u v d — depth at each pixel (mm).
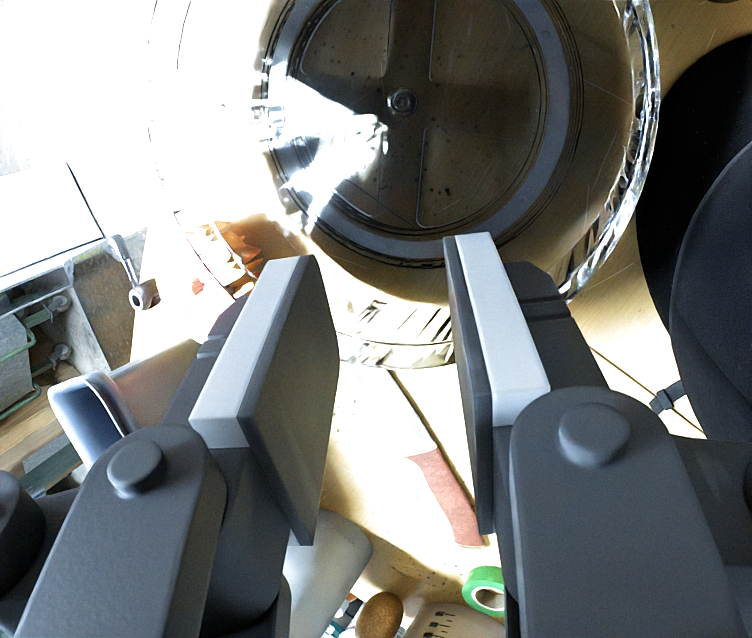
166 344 513
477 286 55
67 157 1838
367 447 439
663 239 242
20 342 1959
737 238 172
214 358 58
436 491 413
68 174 1830
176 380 436
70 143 1793
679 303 230
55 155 1874
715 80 205
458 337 57
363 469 455
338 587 443
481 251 62
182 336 493
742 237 169
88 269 1470
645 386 304
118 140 1654
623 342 299
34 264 1632
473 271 58
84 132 1726
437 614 477
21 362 2031
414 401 393
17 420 2141
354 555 475
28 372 2117
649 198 244
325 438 66
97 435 438
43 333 2608
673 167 227
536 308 56
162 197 424
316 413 63
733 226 177
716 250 187
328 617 424
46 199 1720
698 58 214
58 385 383
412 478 432
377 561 513
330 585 436
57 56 1630
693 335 209
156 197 428
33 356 2455
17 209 1605
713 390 191
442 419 389
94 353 2371
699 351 203
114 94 1571
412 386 388
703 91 209
